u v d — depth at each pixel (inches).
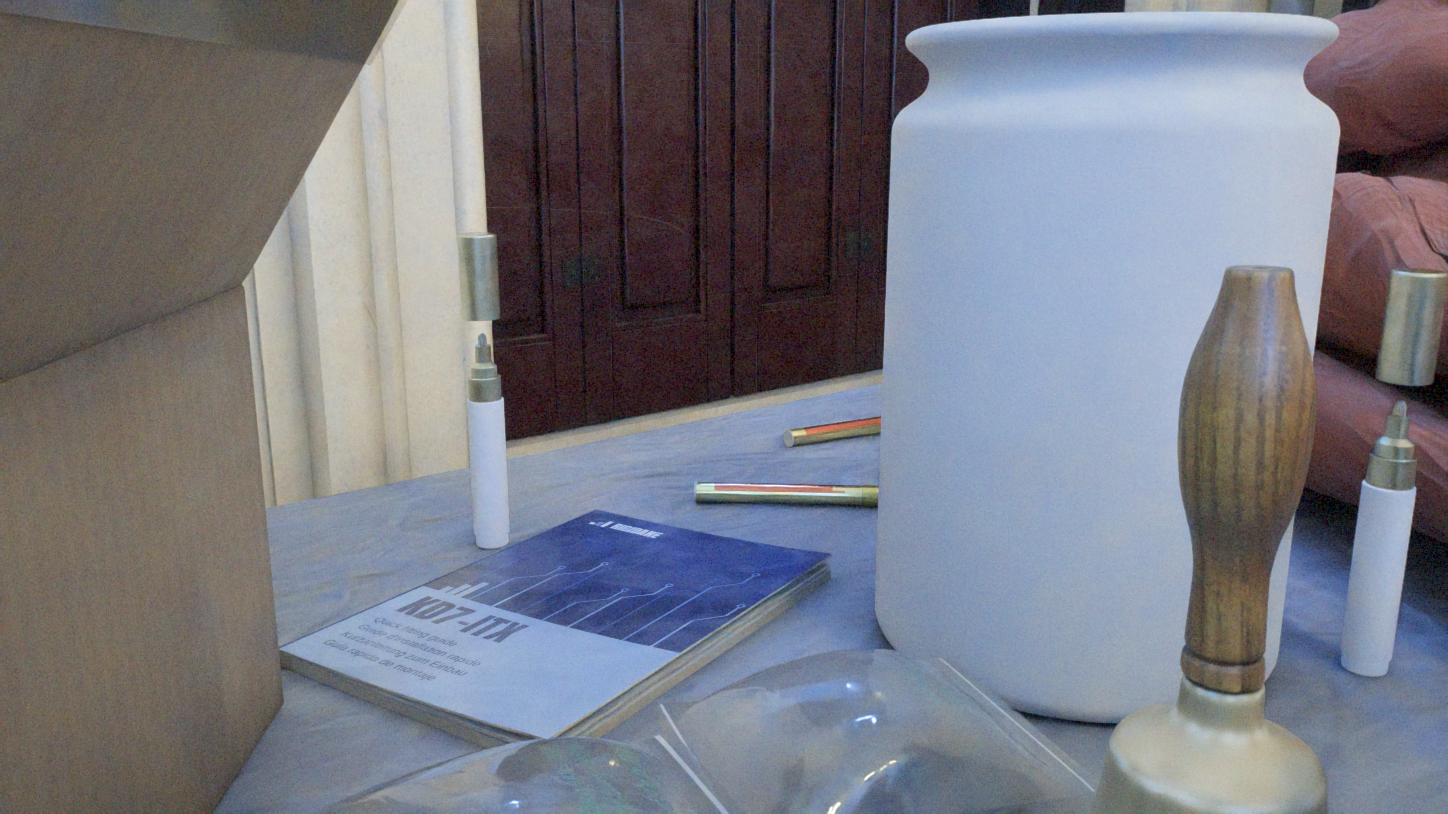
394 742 14.27
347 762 13.83
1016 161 13.32
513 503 22.96
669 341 49.09
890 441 15.89
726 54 48.17
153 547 11.32
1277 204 13.16
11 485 8.90
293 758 13.92
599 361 47.05
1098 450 13.61
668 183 47.64
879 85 53.93
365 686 15.22
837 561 19.98
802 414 29.67
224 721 13.05
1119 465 13.61
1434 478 17.25
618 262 47.19
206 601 12.58
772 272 52.07
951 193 14.02
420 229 32.43
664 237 48.02
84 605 10.00
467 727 14.29
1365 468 18.92
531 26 42.89
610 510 22.55
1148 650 14.13
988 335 13.94
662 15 45.98
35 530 9.23
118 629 10.61
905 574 15.71
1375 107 26.03
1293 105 13.22
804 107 51.44
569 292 45.57
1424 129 25.85
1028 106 13.28
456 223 33.04
